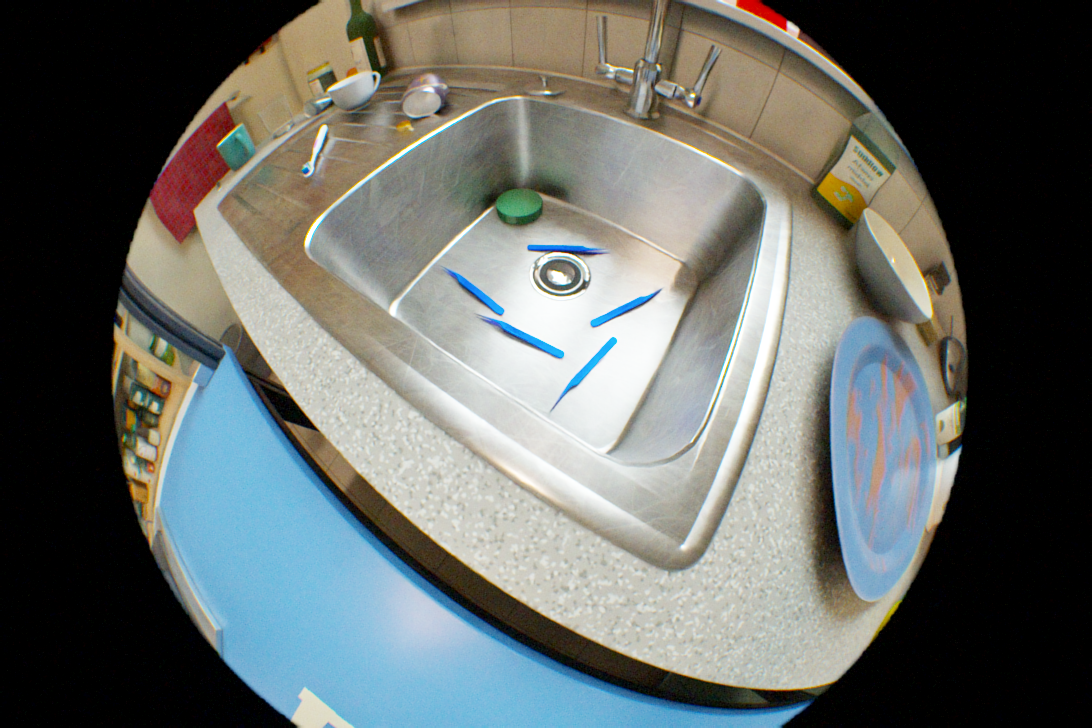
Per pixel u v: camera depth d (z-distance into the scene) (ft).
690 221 1.199
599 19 0.669
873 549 0.370
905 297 0.462
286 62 1.534
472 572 2.911
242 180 1.046
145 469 1.329
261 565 0.571
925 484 0.371
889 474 0.439
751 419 0.532
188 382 2.013
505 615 2.725
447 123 0.986
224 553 0.559
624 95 1.135
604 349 1.201
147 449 1.417
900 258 0.592
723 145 0.958
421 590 0.599
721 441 0.523
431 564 2.929
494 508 0.495
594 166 1.249
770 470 0.504
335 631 0.526
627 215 1.382
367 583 0.593
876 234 0.646
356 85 1.030
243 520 0.618
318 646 0.495
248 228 0.818
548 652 0.654
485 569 0.455
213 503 0.622
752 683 0.317
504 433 0.536
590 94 1.103
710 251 1.213
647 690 0.584
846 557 0.348
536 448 0.526
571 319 1.268
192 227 1.795
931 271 0.543
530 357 1.205
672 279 1.353
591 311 1.282
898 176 0.470
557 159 1.321
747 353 0.592
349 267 0.986
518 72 1.285
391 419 0.552
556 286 1.329
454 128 1.024
